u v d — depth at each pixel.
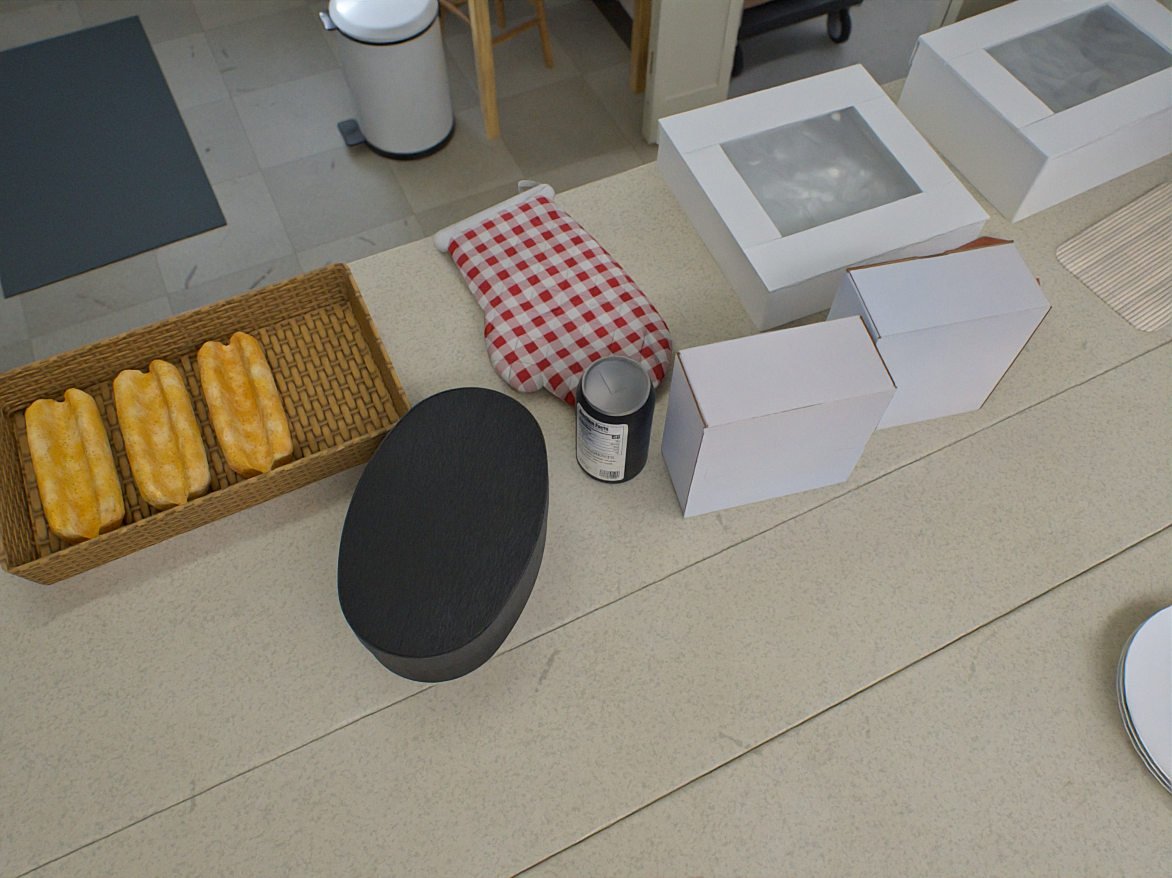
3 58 2.485
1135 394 0.877
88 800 0.662
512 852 0.653
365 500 0.715
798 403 0.675
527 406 0.849
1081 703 0.722
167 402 0.793
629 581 0.763
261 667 0.716
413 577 0.684
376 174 2.314
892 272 0.740
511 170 2.337
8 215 2.196
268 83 2.476
